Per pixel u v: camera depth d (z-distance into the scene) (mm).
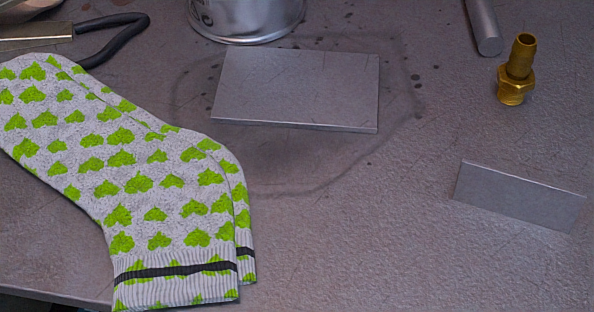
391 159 503
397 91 548
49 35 577
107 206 458
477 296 432
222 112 524
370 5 616
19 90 515
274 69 554
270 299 431
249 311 425
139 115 519
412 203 479
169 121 526
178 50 577
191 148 489
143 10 611
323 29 595
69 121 505
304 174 494
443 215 472
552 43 587
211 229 446
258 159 503
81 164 479
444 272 444
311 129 521
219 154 495
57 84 525
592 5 623
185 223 449
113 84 551
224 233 444
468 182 462
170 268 428
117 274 429
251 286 437
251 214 472
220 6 556
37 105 512
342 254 452
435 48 580
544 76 561
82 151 487
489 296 432
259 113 523
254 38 577
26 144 492
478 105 539
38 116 506
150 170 477
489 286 437
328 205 477
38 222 466
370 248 455
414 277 441
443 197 482
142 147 490
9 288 435
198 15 580
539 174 495
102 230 462
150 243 439
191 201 460
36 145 491
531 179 441
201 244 439
